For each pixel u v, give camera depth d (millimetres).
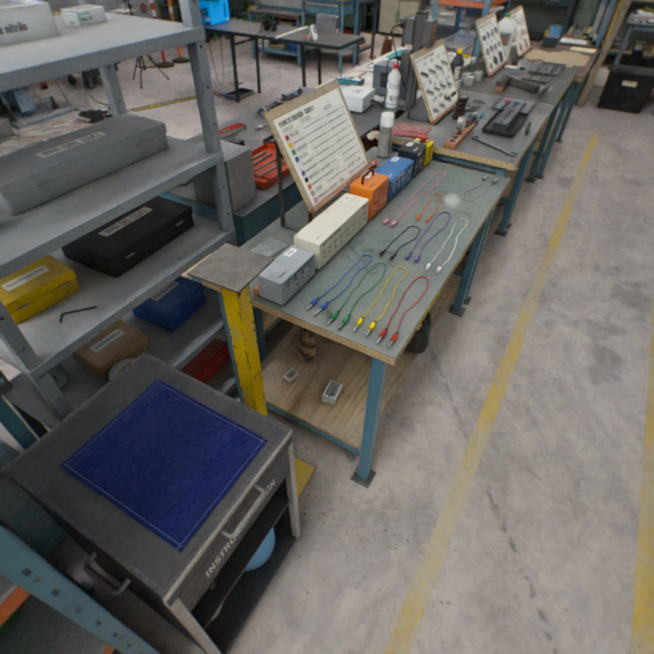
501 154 2045
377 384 1343
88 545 1070
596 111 5151
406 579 1517
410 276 1451
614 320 2500
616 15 4863
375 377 1328
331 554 1572
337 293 1382
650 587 1508
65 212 1095
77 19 1113
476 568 1545
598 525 1659
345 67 6446
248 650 1366
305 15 6108
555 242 3085
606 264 2899
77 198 1148
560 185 3734
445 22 5017
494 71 3026
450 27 4914
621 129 4729
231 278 1023
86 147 1198
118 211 1135
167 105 5107
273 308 1332
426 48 2287
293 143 1455
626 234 3175
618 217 3352
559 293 2671
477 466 1829
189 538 912
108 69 1391
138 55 1030
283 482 1327
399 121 2348
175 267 1404
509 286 2715
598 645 1387
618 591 1498
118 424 1111
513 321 2482
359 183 1662
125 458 1043
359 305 1341
